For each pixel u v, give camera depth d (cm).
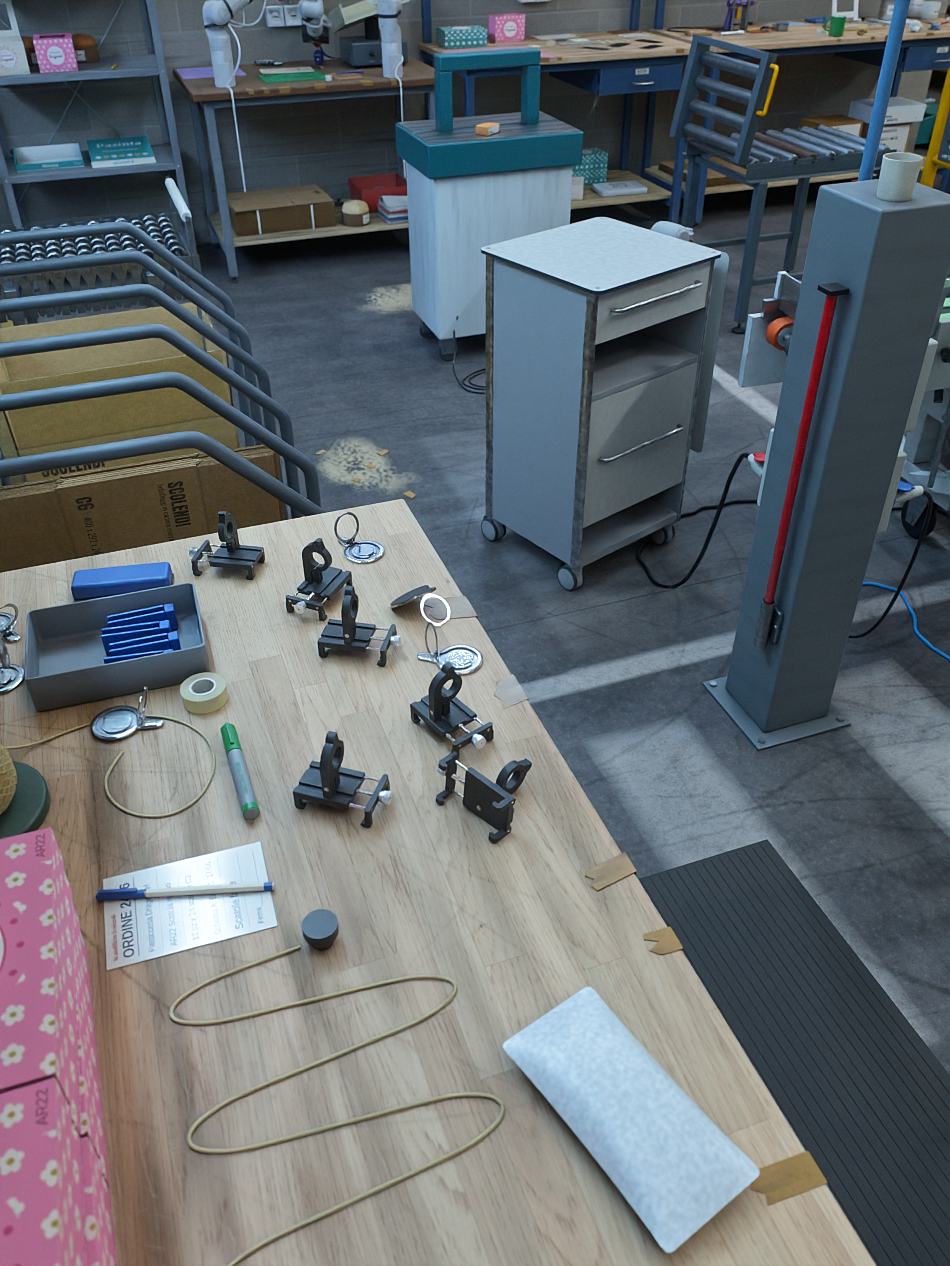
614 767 235.6
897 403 196.9
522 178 388.2
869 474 205.3
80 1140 69.4
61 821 103.6
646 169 608.4
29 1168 60.5
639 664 265.5
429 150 368.8
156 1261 71.1
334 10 489.7
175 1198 74.4
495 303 267.1
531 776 108.2
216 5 441.4
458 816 103.8
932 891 206.9
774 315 258.4
